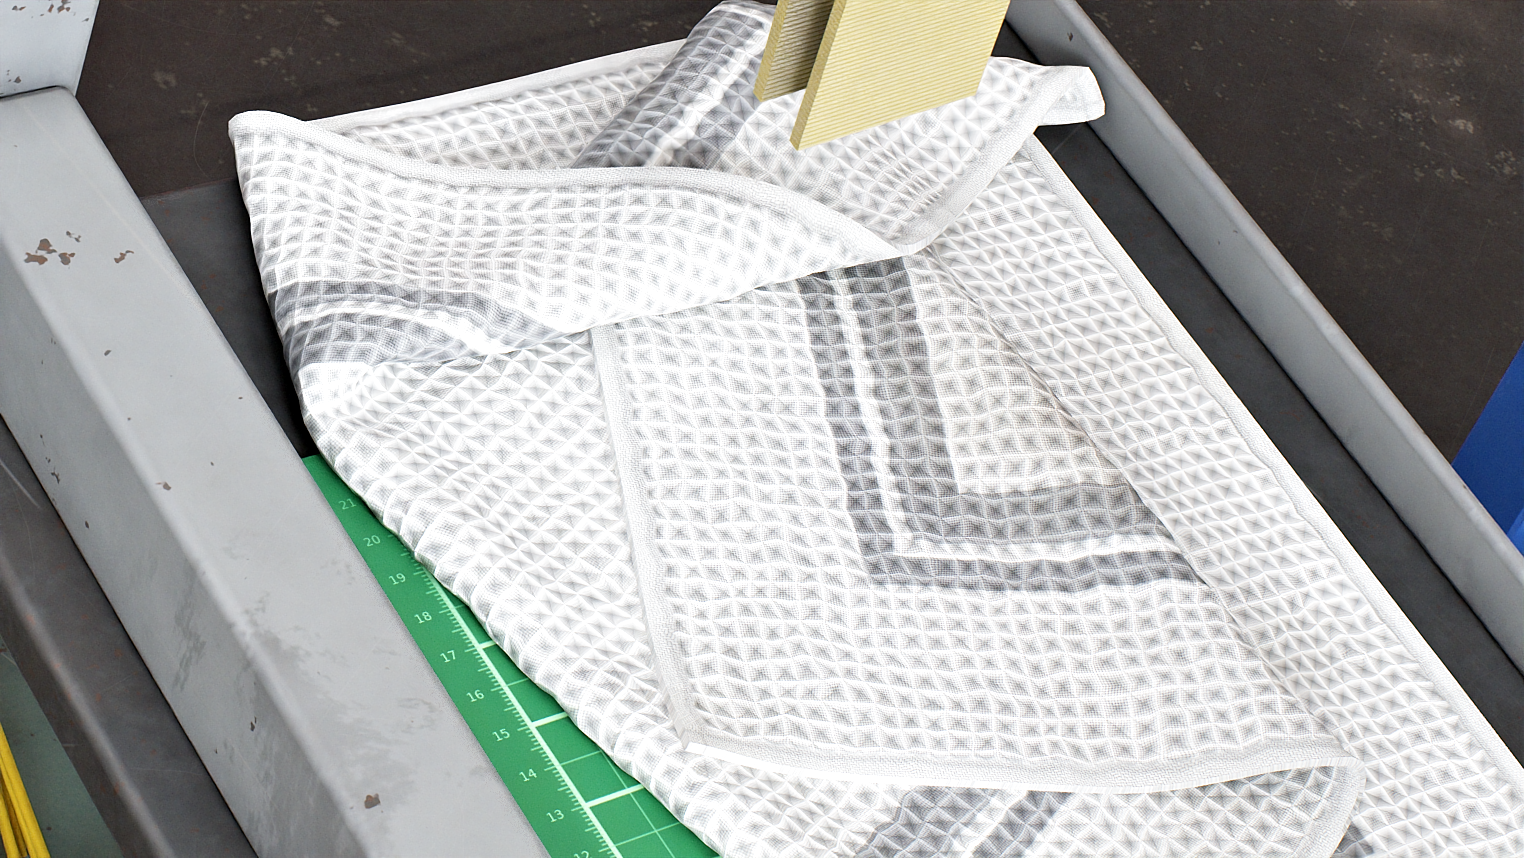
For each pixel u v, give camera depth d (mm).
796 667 1056
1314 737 1054
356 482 1069
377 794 950
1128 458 1141
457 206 1144
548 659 1038
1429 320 2160
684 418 1109
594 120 1195
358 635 982
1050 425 1121
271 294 1109
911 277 1156
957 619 1078
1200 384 1171
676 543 1077
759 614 1066
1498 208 2236
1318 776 1060
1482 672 1118
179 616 1002
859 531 1093
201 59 2104
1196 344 1182
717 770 1019
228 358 1036
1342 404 1165
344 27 2143
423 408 1096
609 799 1024
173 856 989
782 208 1140
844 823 1023
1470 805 1079
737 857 1004
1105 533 1100
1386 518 1153
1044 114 1217
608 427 1103
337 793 950
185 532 995
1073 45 1241
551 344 1124
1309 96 2268
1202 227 1204
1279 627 1109
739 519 1087
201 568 989
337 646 979
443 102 1191
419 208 1142
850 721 1047
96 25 2106
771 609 1068
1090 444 1119
